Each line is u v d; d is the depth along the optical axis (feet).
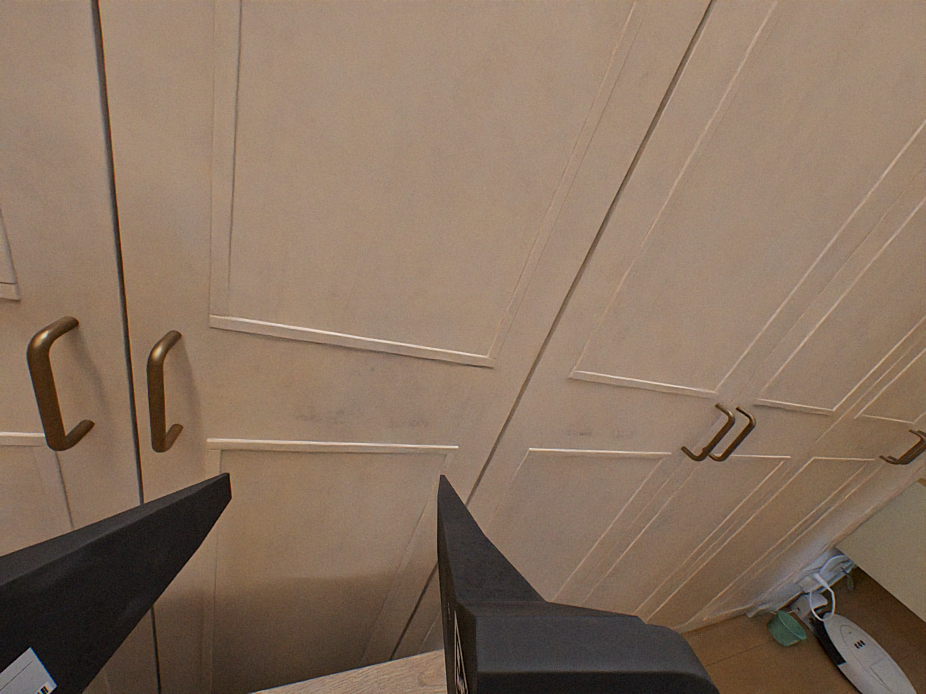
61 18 0.544
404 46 0.682
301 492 1.205
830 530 3.750
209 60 0.614
